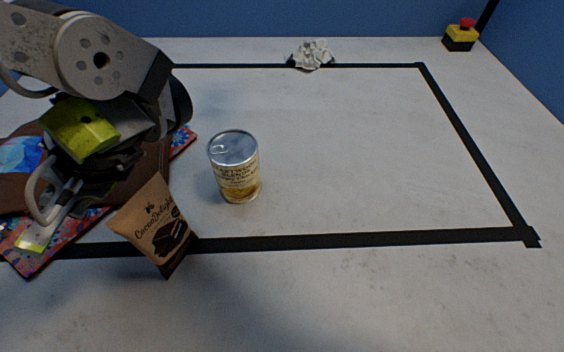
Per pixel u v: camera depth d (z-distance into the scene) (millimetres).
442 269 417
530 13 708
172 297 389
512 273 414
